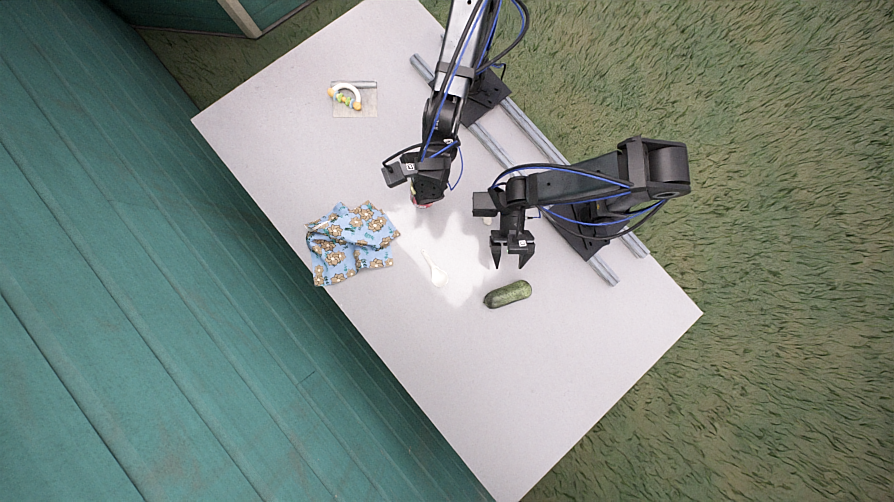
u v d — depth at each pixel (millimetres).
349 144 870
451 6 438
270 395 621
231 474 447
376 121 883
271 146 858
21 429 305
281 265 1109
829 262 1702
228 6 1496
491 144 858
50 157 578
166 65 1681
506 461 776
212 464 435
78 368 382
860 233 1730
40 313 389
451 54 453
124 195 676
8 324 354
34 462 297
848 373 1570
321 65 898
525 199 577
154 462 379
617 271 857
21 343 352
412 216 850
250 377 610
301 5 1756
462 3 434
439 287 827
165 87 1425
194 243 768
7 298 375
